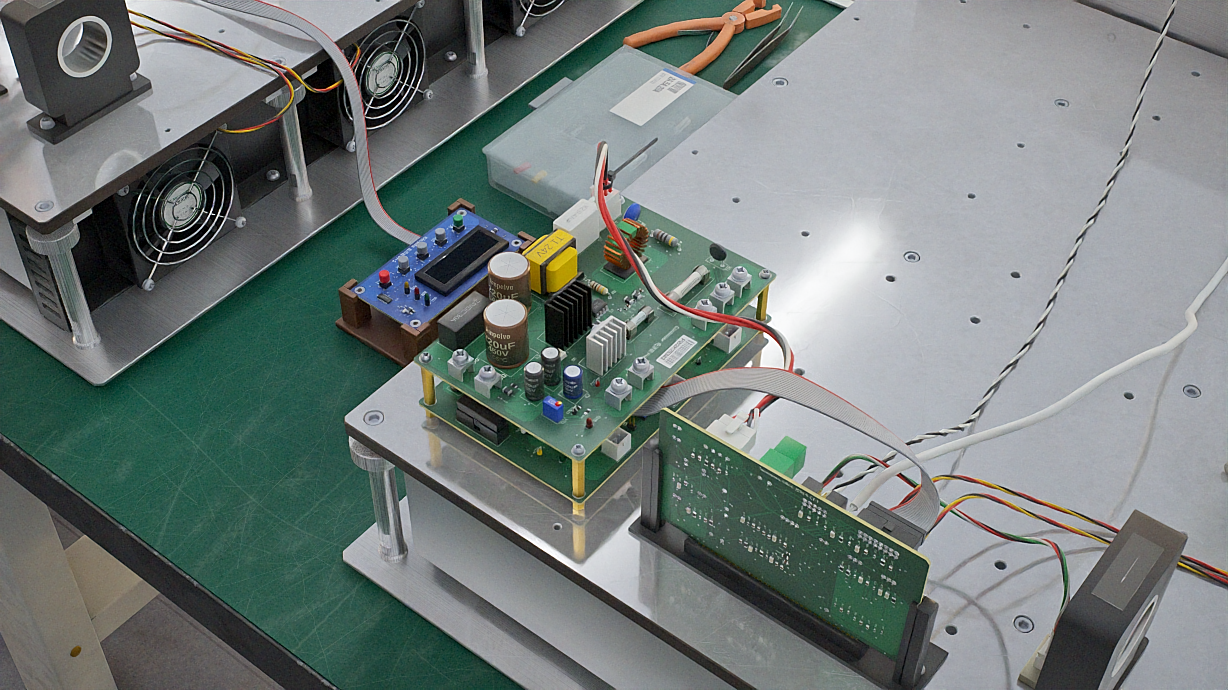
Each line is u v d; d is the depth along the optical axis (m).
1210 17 1.059
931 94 1.035
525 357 0.798
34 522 1.470
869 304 0.893
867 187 0.966
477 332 0.811
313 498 0.951
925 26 1.091
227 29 1.084
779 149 0.993
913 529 0.669
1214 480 0.802
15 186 0.963
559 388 0.788
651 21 1.316
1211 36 1.067
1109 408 0.837
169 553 0.921
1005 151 0.992
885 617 0.695
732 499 0.719
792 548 0.710
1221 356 0.865
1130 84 1.044
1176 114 1.020
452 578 0.897
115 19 0.988
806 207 0.953
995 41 1.078
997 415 0.833
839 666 0.722
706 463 0.715
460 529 0.844
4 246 1.036
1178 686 0.715
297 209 1.126
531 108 1.178
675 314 0.826
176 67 1.052
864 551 0.676
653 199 0.957
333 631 0.883
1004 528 0.779
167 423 0.994
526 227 1.129
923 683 0.712
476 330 0.809
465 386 0.789
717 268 0.851
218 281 1.072
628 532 0.776
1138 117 0.996
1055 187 0.967
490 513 0.784
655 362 0.801
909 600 0.677
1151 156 0.989
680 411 0.834
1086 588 0.646
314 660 0.870
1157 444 0.819
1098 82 1.045
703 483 0.726
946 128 1.009
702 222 0.942
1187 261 0.920
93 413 0.999
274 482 0.960
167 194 1.036
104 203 1.025
